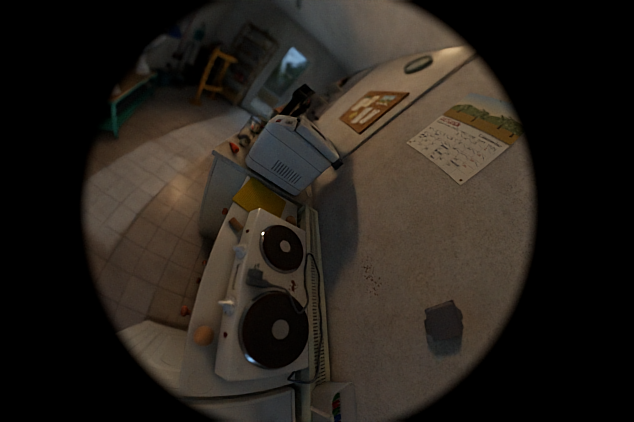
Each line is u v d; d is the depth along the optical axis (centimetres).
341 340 29.4
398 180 41.6
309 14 97.0
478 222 17.4
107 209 37.4
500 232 12.5
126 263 39.3
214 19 90.1
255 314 22.0
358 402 14.3
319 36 149.6
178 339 32.3
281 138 45.7
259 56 190.0
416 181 35.6
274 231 38.9
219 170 52.6
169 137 100.5
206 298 22.0
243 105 273.1
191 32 82.2
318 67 218.3
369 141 64.6
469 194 20.8
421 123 40.5
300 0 69.8
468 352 8.0
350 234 48.7
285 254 37.1
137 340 14.5
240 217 41.3
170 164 93.2
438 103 35.1
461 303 14.2
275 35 157.5
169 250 67.1
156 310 41.6
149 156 76.4
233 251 33.6
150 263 52.5
